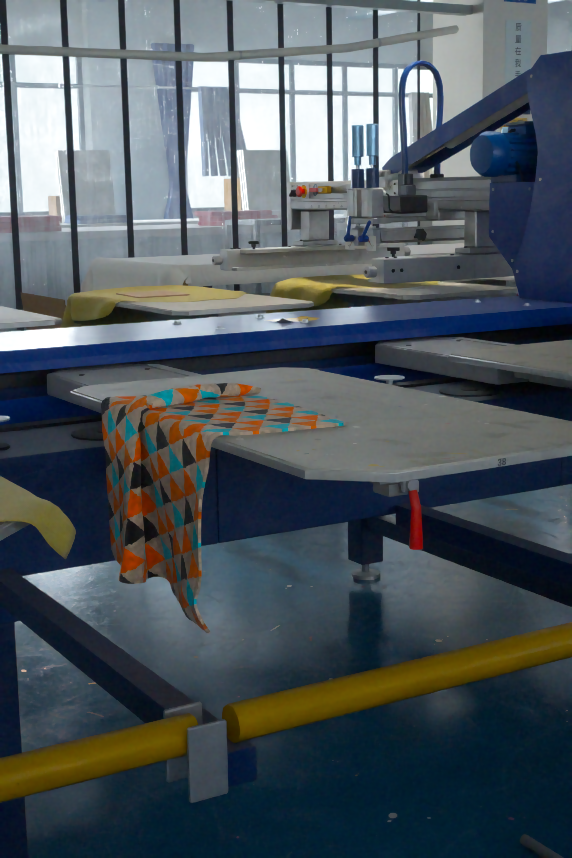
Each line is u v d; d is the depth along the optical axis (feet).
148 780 8.689
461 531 7.390
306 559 13.861
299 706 4.588
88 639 5.627
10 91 25.830
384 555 13.957
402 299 13.050
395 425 5.791
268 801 8.357
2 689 7.033
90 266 25.991
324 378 7.298
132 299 13.078
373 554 13.069
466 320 10.122
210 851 7.734
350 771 8.767
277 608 12.242
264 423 5.827
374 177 12.840
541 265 11.352
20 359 8.328
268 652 11.072
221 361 9.404
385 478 4.860
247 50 28.058
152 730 4.333
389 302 14.118
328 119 29.596
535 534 14.691
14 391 8.715
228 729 4.545
